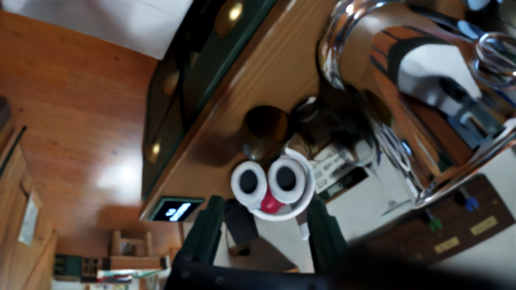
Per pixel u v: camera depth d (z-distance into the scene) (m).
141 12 0.186
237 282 0.080
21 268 1.422
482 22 0.194
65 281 4.335
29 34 0.766
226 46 0.328
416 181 0.133
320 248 0.112
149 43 0.216
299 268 0.529
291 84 0.301
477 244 0.176
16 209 1.342
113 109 1.318
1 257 1.009
